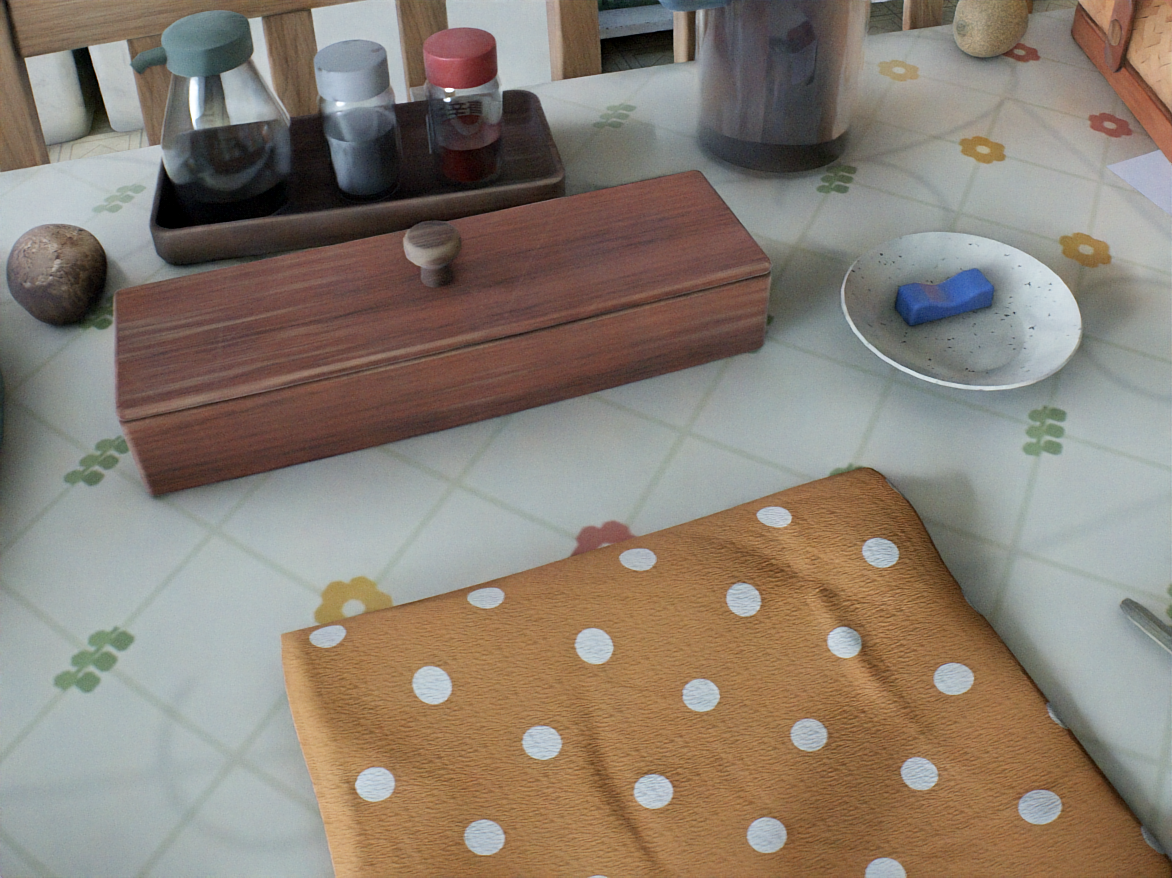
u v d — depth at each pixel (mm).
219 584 369
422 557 383
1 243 530
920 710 325
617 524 398
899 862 284
